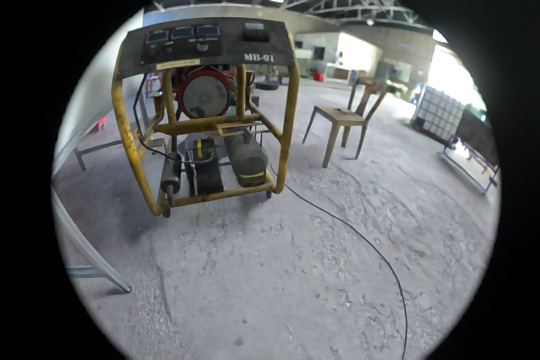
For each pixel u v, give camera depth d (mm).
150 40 427
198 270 824
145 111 1301
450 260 927
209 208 1143
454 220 1254
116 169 1350
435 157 2351
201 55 505
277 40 600
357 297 782
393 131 2905
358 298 777
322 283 838
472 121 1796
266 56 588
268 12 8844
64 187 1062
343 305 751
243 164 882
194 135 1928
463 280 783
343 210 1246
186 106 927
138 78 1030
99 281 630
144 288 692
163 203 904
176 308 661
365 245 1029
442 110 2781
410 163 1987
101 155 1512
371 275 876
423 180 1715
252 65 6216
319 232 1084
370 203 1330
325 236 1064
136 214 1020
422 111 3106
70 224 354
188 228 1006
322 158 1774
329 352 581
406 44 6674
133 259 790
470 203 1503
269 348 591
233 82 979
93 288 585
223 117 1000
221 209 1149
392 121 3503
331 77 8671
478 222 1252
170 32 454
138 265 773
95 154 1522
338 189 1422
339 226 1132
